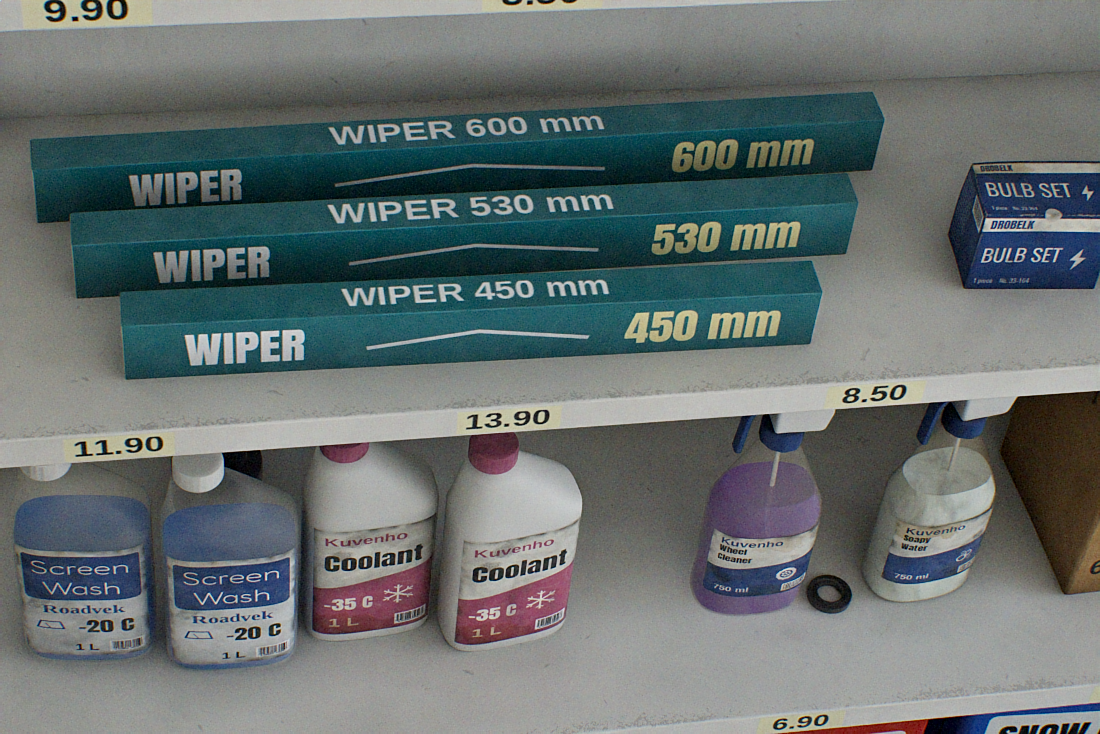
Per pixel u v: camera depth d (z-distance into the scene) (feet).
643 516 6.498
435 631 6.156
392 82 5.782
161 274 5.231
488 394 5.151
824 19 5.874
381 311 5.061
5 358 5.099
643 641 6.193
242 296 5.056
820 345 5.351
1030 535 6.575
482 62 5.785
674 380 5.232
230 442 5.061
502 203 5.339
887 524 6.185
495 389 5.164
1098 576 6.389
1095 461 6.156
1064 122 6.000
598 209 5.354
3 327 5.164
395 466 5.739
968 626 6.326
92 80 5.616
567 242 5.378
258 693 5.968
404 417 5.099
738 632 6.242
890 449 6.759
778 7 5.819
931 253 5.604
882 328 5.408
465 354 5.191
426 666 6.074
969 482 6.100
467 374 5.188
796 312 5.259
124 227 5.174
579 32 5.768
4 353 5.109
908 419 6.850
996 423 6.870
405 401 5.114
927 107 5.993
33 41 5.500
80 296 5.238
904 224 5.669
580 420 5.209
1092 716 6.995
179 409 5.040
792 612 6.306
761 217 5.428
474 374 5.190
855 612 6.326
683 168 5.665
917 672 6.202
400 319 5.076
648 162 5.628
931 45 6.002
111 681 5.954
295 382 5.125
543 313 5.132
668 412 5.241
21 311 5.203
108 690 5.934
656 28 5.801
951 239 5.621
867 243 5.609
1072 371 5.383
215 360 5.081
